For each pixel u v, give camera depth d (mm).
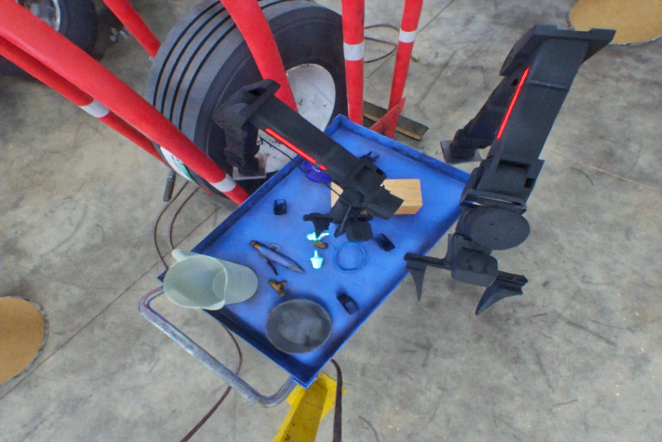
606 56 1849
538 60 378
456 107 1831
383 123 1418
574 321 1365
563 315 1378
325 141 476
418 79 1935
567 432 1232
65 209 1856
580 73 1825
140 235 1741
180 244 1696
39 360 1548
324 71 1193
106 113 984
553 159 1649
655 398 1242
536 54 384
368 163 504
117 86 474
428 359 1370
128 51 2302
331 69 1205
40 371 1529
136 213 1796
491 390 1305
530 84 380
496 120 588
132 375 1476
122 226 1774
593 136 1673
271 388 1394
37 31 405
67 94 873
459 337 1389
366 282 727
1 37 697
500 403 1286
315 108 1474
